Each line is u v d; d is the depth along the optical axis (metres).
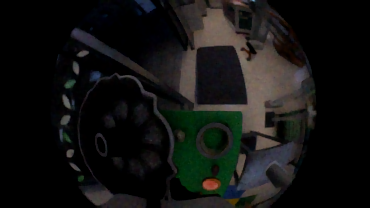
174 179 0.081
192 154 0.267
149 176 0.137
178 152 0.288
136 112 0.185
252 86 1.048
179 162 0.278
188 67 1.555
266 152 0.242
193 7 0.943
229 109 1.158
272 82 0.871
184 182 0.251
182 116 0.308
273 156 0.207
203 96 1.345
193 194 0.055
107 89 0.138
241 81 1.135
